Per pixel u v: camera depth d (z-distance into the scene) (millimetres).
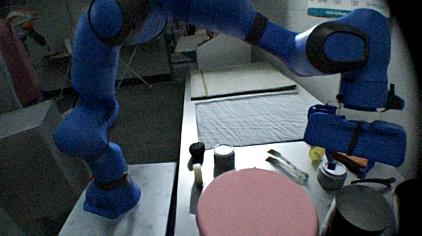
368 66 318
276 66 1382
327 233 304
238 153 630
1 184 1042
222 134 724
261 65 1371
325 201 442
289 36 430
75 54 439
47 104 1291
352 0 582
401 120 470
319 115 419
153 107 3142
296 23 1015
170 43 8846
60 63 4003
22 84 1548
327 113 416
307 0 870
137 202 731
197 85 1191
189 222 448
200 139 715
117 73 4132
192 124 818
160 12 360
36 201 1180
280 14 1194
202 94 1062
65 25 3626
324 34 310
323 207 430
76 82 470
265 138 673
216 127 769
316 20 830
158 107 3120
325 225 316
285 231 282
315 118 425
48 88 4280
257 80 1144
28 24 2854
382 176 468
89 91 480
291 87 1007
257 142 661
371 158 350
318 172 494
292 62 424
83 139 487
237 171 399
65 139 471
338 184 454
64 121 490
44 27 3624
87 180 1625
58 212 1293
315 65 336
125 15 327
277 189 349
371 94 323
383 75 315
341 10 651
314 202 445
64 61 3984
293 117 763
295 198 327
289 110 814
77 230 651
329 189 468
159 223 650
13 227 1454
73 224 673
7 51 1385
